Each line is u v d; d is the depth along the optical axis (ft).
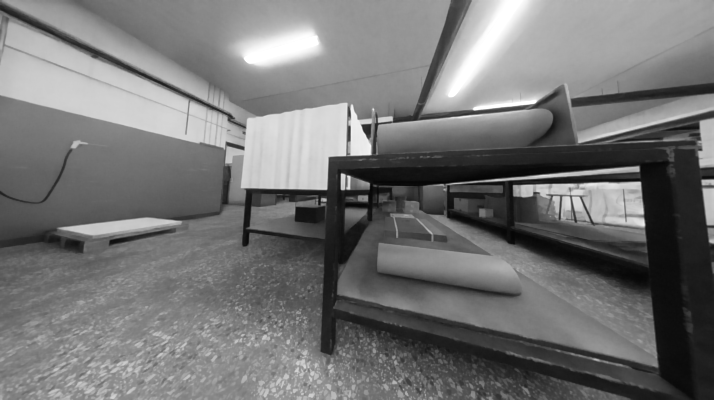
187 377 1.267
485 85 7.920
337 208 1.571
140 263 3.099
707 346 0.857
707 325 0.862
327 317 1.481
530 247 4.348
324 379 1.269
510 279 1.559
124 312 1.903
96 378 1.251
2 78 3.727
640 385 0.921
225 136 8.857
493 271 1.631
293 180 3.581
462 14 3.585
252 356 1.433
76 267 2.911
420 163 1.346
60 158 4.402
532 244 4.598
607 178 4.171
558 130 1.260
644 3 4.393
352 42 5.711
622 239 3.394
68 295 2.177
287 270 2.929
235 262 3.205
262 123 4.070
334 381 1.257
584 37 5.384
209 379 1.257
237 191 12.853
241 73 7.366
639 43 5.567
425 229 3.742
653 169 1.006
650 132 8.204
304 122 3.581
